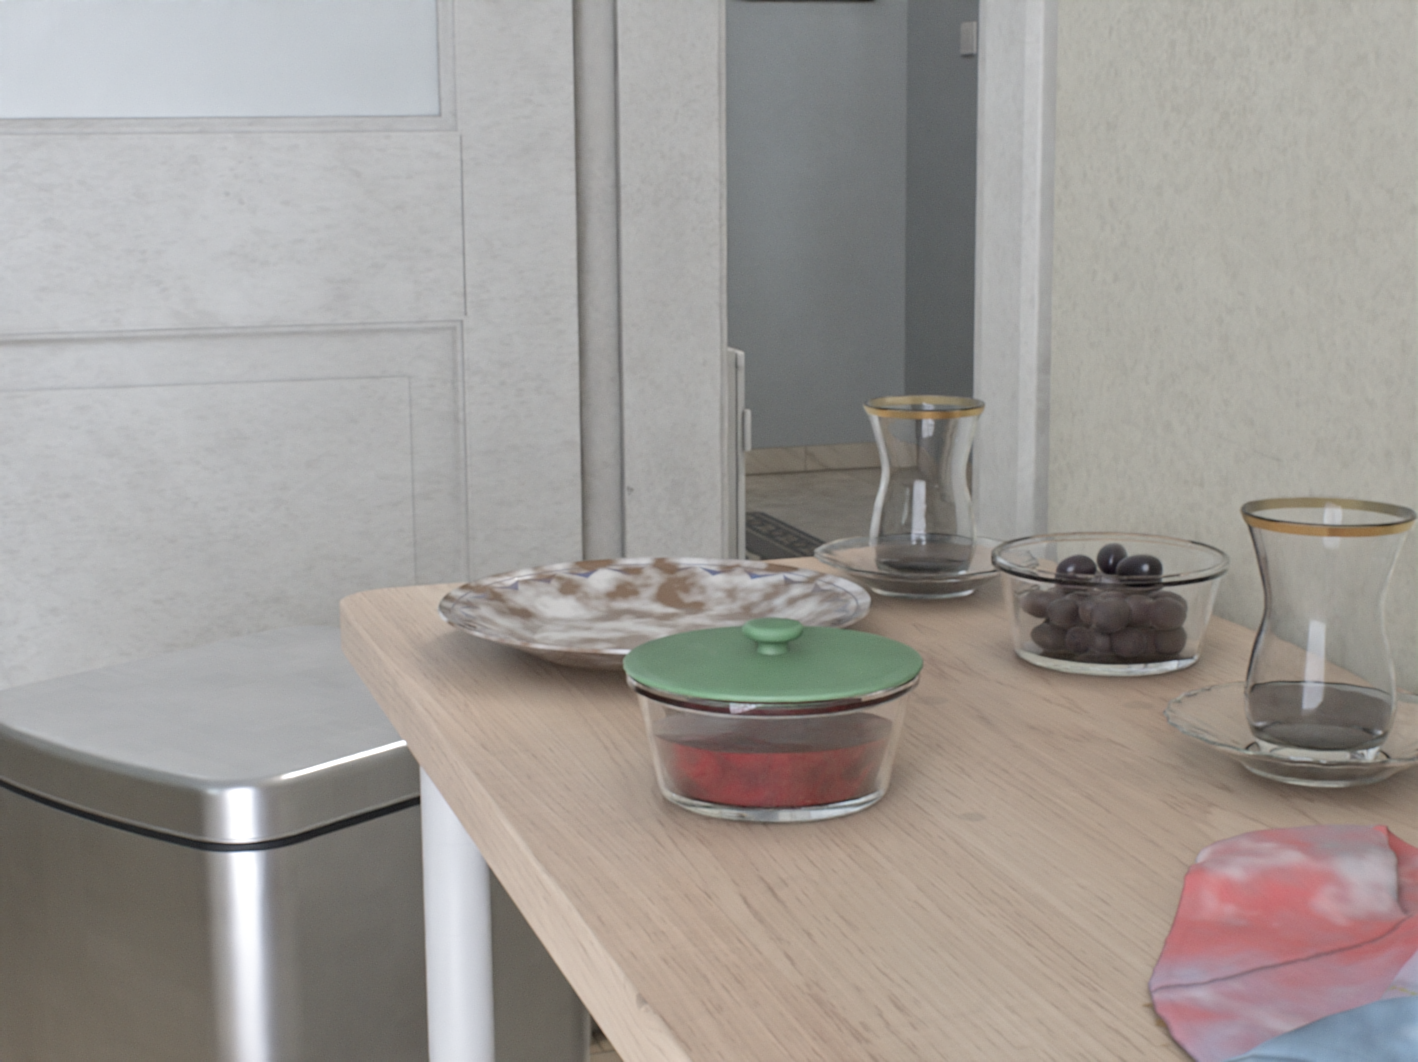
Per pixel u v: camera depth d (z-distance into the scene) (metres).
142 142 2.075
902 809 0.762
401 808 1.362
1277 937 0.628
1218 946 0.624
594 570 1.086
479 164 2.161
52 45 2.055
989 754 0.827
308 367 2.159
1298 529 0.767
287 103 2.119
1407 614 0.945
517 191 2.175
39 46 2.052
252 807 1.282
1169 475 1.131
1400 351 0.938
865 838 0.731
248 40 2.100
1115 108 1.161
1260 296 1.039
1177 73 1.098
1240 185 1.050
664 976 0.614
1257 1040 0.556
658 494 2.309
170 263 2.100
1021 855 0.713
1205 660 0.969
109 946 1.355
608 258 2.264
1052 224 1.237
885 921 0.655
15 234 2.059
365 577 2.206
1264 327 1.038
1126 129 1.151
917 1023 0.580
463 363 2.192
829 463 6.311
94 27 2.061
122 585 2.144
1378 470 0.959
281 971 1.307
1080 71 1.195
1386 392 0.949
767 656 0.768
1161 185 1.120
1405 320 0.933
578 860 0.711
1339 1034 0.516
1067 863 0.705
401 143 2.138
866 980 0.610
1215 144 1.069
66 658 2.142
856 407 6.314
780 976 0.613
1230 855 0.675
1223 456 1.080
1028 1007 0.590
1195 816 0.751
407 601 1.103
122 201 2.079
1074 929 0.647
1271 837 0.690
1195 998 0.587
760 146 6.091
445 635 1.029
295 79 2.117
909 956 0.627
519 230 2.182
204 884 1.294
